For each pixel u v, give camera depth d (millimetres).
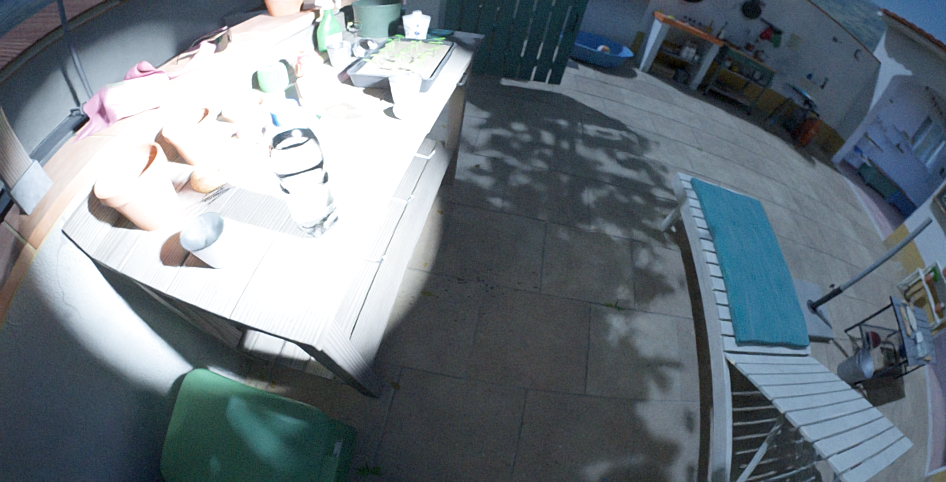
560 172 1955
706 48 3047
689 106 3067
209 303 379
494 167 1898
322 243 463
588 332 1351
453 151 1547
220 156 553
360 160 578
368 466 928
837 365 1310
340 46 796
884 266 2105
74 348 336
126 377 481
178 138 446
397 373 1158
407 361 1191
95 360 391
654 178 2067
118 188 377
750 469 710
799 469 723
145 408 529
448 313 1331
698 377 1251
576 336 1331
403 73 671
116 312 466
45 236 263
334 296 418
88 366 368
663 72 3484
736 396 1196
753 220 1448
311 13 811
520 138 2113
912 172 2971
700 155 2401
